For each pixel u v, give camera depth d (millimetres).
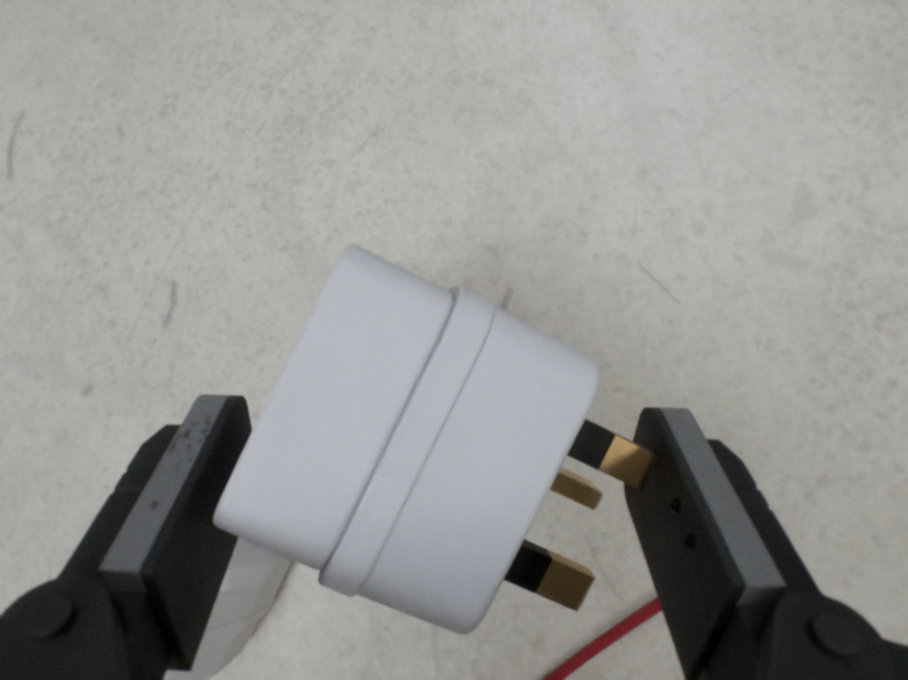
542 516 194
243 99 231
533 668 189
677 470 86
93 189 236
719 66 205
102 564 68
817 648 61
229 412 93
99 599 64
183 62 238
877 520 180
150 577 69
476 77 218
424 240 213
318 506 79
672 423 95
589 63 212
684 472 85
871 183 193
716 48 206
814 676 59
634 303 199
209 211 227
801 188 196
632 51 211
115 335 226
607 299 201
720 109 203
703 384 192
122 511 80
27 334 232
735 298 194
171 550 73
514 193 210
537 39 217
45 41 250
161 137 235
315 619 201
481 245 209
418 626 196
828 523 181
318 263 218
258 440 78
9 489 224
